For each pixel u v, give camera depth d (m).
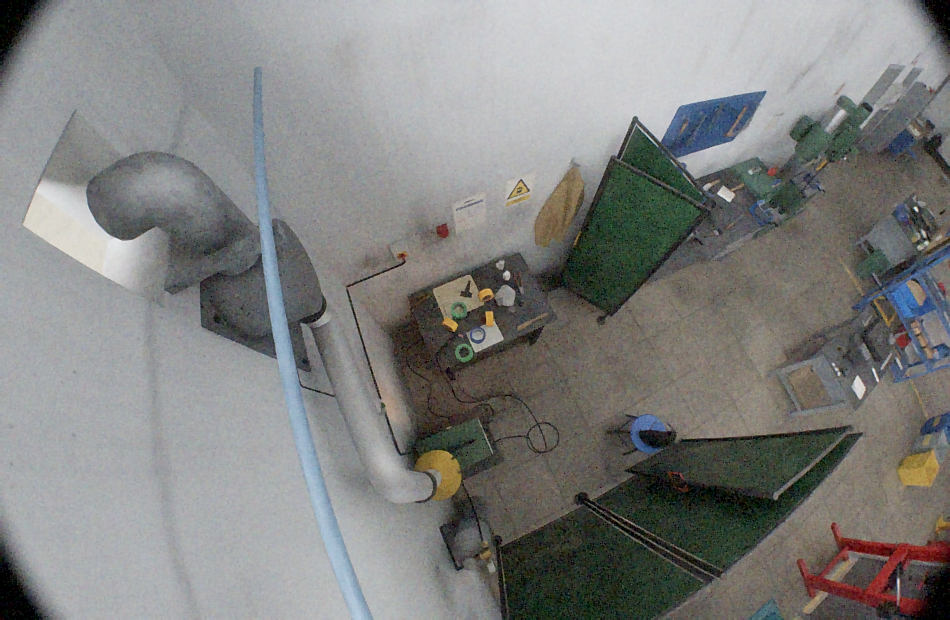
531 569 1.694
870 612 1.329
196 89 0.788
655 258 2.059
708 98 1.869
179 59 0.687
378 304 2.511
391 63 1.031
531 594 1.406
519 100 1.400
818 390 2.648
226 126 0.942
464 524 1.754
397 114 1.224
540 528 2.312
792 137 2.686
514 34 1.102
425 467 1.549
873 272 3.061
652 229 1.889
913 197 2.958
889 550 1.573
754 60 1.647
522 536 2.299
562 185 2.083
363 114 1.160
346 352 1.035
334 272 1.932
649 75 1.527
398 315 2.832
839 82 2.224
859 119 2.247
